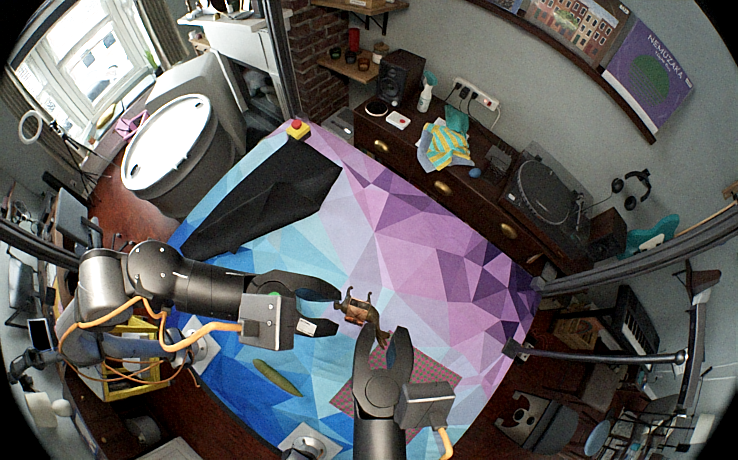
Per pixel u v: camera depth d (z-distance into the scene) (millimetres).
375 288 642
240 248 650
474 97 873
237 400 469
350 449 446
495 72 756
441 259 688
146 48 1378
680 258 159
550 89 634
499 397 1162
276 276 245
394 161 1060
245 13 644
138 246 154
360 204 736
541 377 1207
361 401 204
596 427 648
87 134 1204
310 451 389
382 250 685
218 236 653
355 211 725
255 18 629
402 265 673
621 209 679
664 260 202
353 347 575
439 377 552
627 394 986
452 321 618
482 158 899
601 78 397
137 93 1539
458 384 544
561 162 830
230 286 213
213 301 195
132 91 1571
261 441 424
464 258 694
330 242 682
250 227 673
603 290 1054
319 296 289
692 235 129
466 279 669
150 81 1621
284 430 452
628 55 266
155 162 716
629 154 509
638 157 476
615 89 381
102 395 325
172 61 1607
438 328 609
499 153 871
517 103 797
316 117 1396
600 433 583
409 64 781
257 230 664
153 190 688
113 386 585
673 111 221
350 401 511
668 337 564
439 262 684
